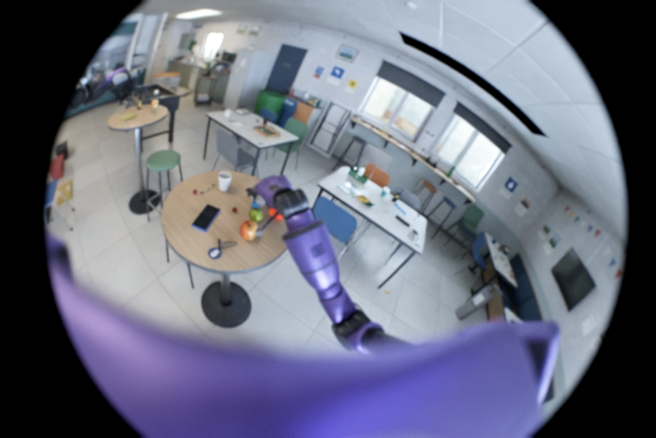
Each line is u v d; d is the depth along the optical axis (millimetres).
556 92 689
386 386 67
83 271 792
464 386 74
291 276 2003
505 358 97
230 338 1306
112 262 1082
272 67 4101
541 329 163
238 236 811
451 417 58
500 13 459
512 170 3017
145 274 1248
